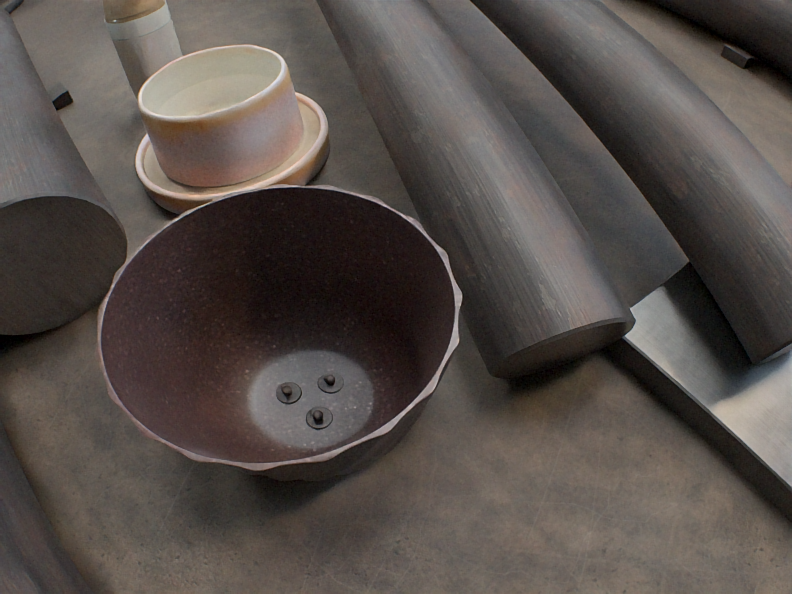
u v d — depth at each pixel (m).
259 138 0.398
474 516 0.306
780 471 0.286
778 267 0.274
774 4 0.513
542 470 0.322
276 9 0.659
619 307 0.292
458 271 0.321
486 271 0.304
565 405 0.346
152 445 0.325
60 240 0.315
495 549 0.294
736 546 0.287
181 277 0.283
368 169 0.464
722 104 0.548
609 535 0.297
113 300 0.238
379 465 0.323
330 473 0.252
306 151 0.443
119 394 0.211
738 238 0.291
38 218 0.290
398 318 0.327
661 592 0.274
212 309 0.316
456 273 0.323
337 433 0.330
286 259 0.317
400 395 0.332
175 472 0.315
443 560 0.290
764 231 0.281
